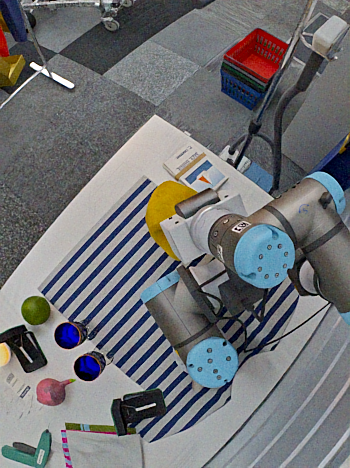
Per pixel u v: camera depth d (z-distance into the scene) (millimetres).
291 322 700
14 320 708
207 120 1794
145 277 722
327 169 1327
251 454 523
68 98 1843
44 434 632
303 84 610
